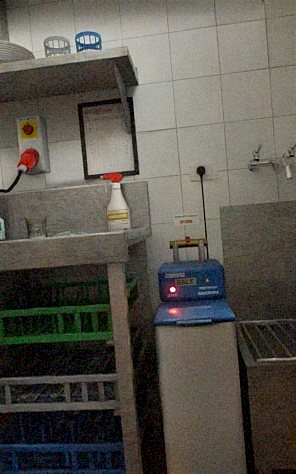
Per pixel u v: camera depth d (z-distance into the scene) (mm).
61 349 1588
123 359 1006
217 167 1630
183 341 1118
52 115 1695
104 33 1651
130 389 1009
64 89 1617
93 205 1660
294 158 1519
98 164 1677
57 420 1351
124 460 1077
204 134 1628
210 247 1651
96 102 1654
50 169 1700
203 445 1128
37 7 1677
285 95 1584
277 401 1137
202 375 1117
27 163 1539
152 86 1641
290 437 1139
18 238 1705
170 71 1629
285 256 1598
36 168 1638
